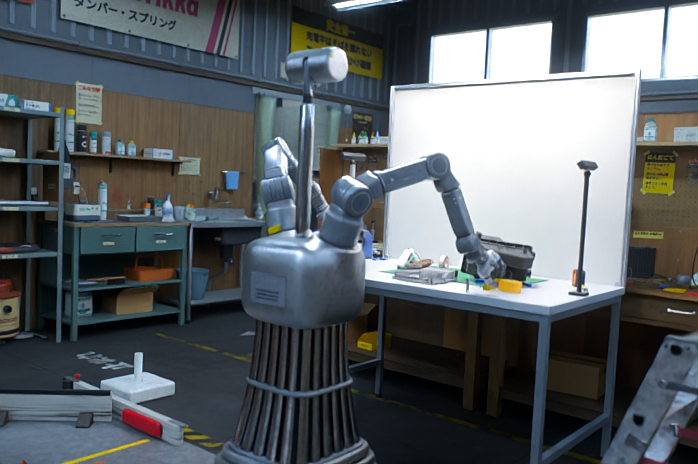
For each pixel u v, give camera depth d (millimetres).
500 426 3411
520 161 3267
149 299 5321
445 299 2624
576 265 3108
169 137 5848
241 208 6531
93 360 4282
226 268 6098
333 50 2302
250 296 2347
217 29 6092
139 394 3488
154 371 4102
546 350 2380
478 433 3297
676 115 6005
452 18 7580
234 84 6345
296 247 2244
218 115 6231
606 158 3011
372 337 4377
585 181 2622
